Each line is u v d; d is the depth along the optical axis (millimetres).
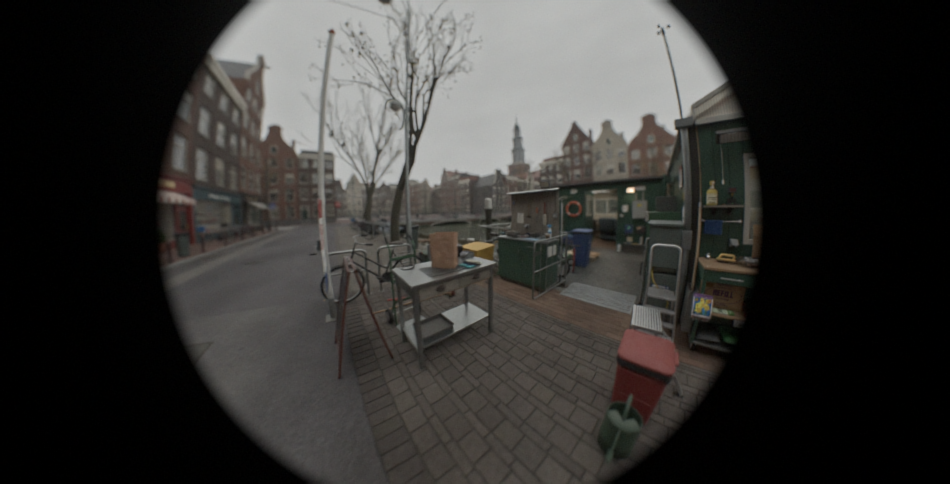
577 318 2113
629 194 4983
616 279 3149
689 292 1298
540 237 3223
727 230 1284
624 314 2031
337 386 1227
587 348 1581
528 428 929
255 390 1020
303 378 1245
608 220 6631
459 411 1092
